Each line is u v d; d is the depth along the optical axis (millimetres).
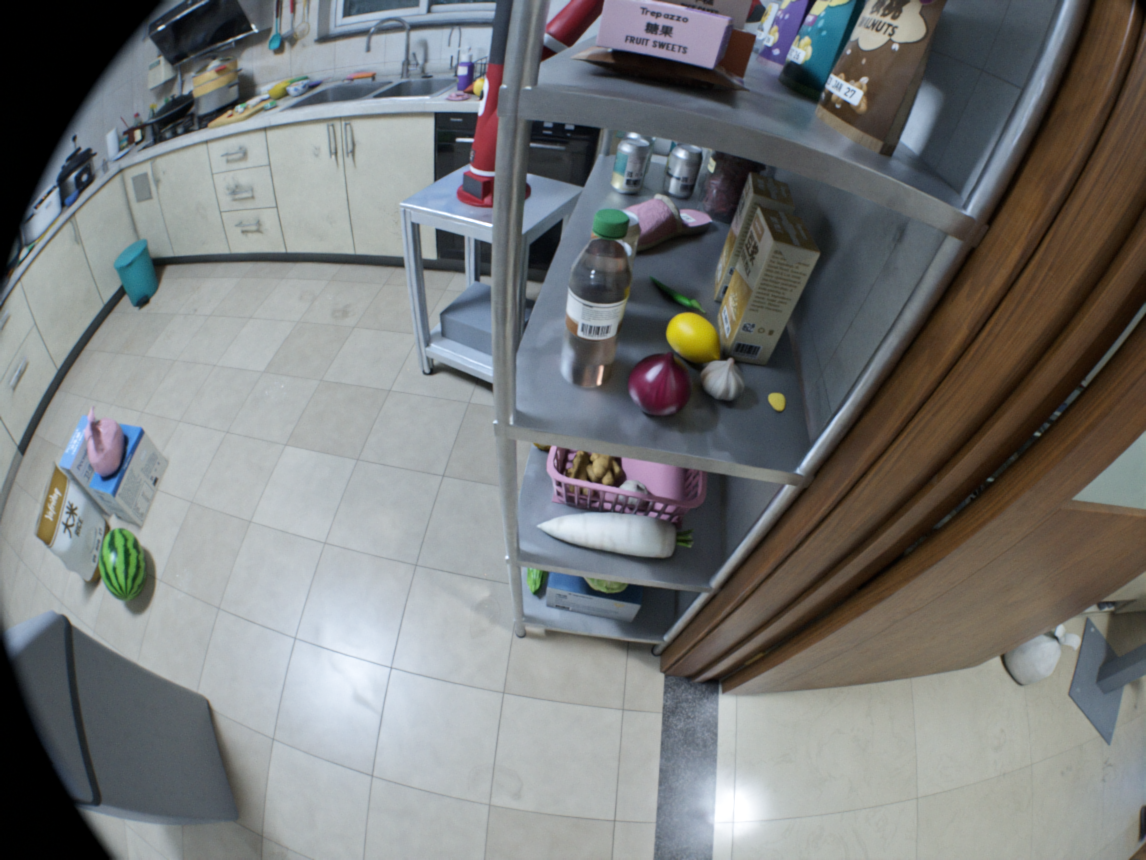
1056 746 1224
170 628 914
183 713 697
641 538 832
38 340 852
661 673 1243
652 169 1052
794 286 577
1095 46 134
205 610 994
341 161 1473
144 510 1054
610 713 1155
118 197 1175
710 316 732
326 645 1071
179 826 574
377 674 1070
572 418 567
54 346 1006
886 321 491
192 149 1213
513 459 602
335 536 1252
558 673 1190
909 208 309
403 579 1237
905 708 1280
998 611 799
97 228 1098
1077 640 1208
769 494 771
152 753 488
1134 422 326
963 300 344
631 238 631
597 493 935
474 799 949
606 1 248
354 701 1010
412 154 1496
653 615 1192
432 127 1414
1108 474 431
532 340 629
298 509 1264
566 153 1907
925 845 1004
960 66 320
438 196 1166
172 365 1419
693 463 580
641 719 1160
